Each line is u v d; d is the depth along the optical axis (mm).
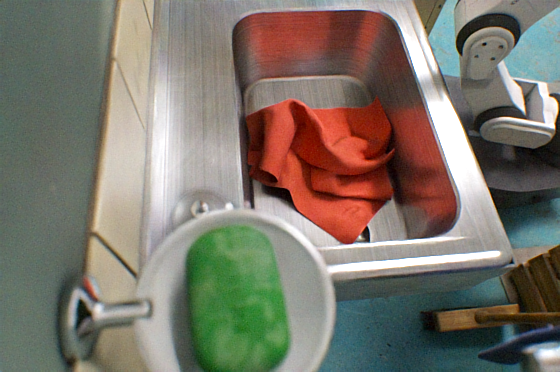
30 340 183
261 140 620
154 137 417
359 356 1178
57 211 219
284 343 213
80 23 271
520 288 1245
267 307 219
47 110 215
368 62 667
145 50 445
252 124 630
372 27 622
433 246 424
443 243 426
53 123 221
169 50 539
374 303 1253
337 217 569
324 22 615
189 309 223
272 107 591
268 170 561
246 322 214
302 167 607
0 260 165
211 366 206
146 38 454
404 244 424
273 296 223
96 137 288
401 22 588
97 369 244
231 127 485
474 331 1227
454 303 1264
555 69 1776
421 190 531
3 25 178
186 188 443
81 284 223
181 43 547
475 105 1222
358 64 682
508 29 955
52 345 203
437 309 1253
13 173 178
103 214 271
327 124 655
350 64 687
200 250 234
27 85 196
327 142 616
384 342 1200
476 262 416
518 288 1255
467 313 1142
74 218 240
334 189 575
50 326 202
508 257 421
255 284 224
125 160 333
